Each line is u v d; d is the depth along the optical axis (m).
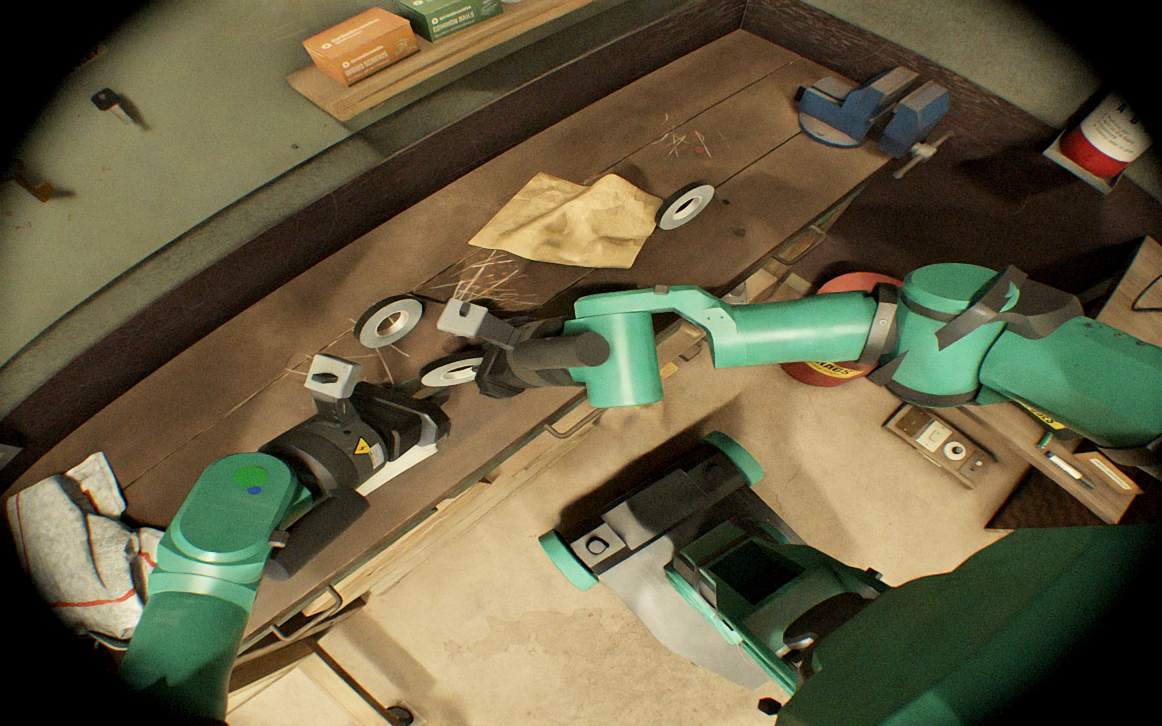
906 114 0.728
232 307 0.779
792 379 1.609
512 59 0.749
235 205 0.644
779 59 0.969
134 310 0.658
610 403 0.439
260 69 0.502
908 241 1.228
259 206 0.672
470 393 0.710
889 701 0.207
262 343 0.747
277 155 0.608
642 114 0.909
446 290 0.775
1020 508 1.347
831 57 0.964
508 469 1.195
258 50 0.483
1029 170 0.866
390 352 0.737
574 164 0.865
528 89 0.819
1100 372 0.297
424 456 0.675
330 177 0.715
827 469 1.498
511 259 0.794
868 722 0.199
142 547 0.625
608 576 1.247
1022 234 0.984
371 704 1.153
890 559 1.391
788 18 0.951
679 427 1.558
